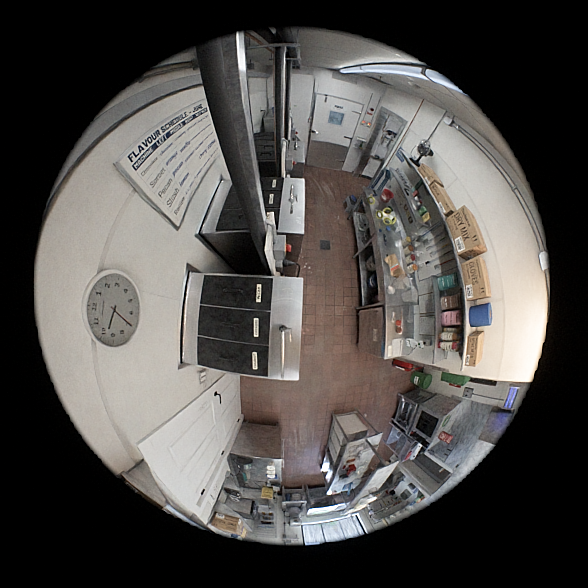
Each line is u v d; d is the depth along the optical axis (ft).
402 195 4.984
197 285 2.707
